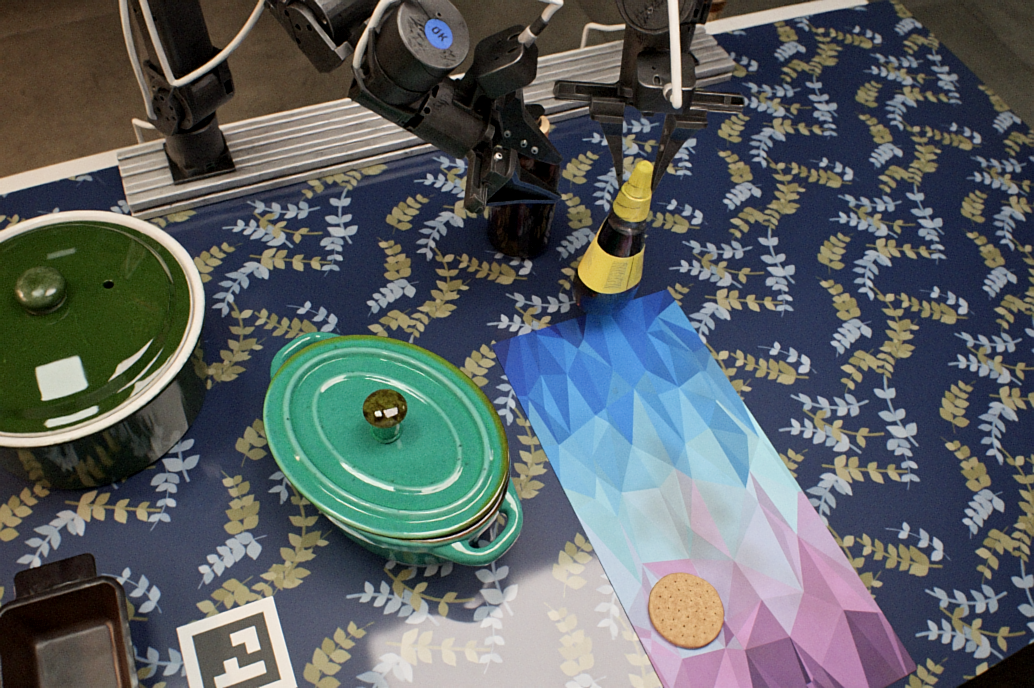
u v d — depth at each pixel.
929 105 1.257
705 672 0.765
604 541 0.827
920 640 0.800
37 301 0.731
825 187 1.137
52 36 2.269
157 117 0.935
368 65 0.694
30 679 0.698
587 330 0.968
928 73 1.302
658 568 0.817
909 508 0.878
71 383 0.724
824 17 1.360
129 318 0.762
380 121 1.091
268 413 0.770
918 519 0.872
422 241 1.024
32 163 2.001
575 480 0.861
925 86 1.283
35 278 0.737
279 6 0.709
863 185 1.145
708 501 0.861
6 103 2.110
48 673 0.710
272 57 2.284
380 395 0.744
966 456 0.919
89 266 0.783
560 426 0.895
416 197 1.064
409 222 1.040
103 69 2.207
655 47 0.754
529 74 0.701
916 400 0.955
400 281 0.987
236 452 0.849
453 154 0.771
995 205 1.148
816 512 0.864
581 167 1.119
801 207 1.111
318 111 1.091
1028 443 0.935
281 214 1.029
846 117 1.223
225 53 0.830
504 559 0.811
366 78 0.717
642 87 0.698
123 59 2.234
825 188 1.135
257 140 1.053
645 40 0.754
